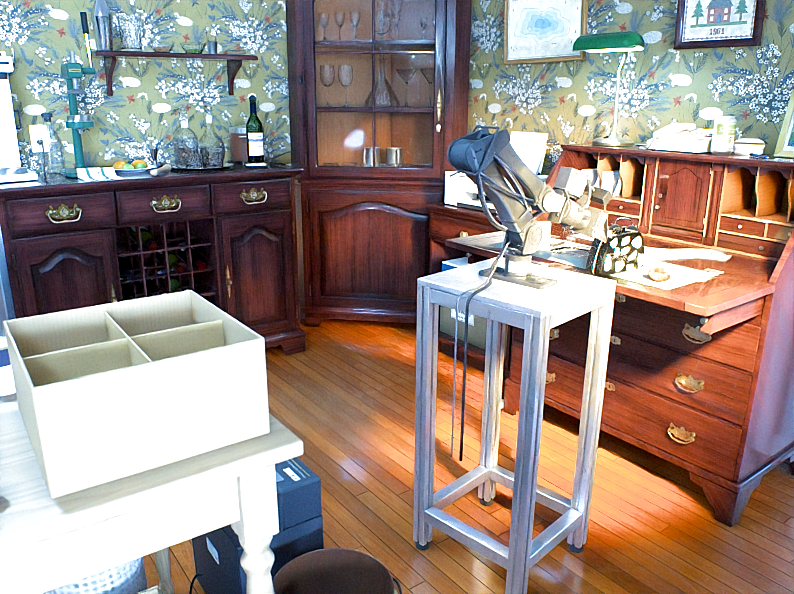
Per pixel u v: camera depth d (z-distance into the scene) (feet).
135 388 2.689
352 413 8.630
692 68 7.588
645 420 6.901
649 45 7.980
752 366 5.851
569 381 7.686
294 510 4.664
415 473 5.796
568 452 7.674
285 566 4.391
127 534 2.769
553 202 5.098
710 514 6.480
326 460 7.492
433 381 5.513
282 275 10.190
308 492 4.701
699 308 4.967
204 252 9.891
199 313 3.669
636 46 7.254
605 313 5.228
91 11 9.042
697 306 4.979
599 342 5.319
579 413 7.622
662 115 8.008
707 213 6.933
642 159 7.459
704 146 6.876
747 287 5.479
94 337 3.482
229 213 9.411
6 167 8.468
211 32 10.107
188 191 8.957
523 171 4.880
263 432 3.118
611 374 7.169
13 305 8.061
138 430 2.740
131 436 2.728
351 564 4.580
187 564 5.762
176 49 9.859
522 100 9.807
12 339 2.955
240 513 3.078
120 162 9.273
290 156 11.434
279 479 4.685
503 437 8.022
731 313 5.363
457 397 9.110
